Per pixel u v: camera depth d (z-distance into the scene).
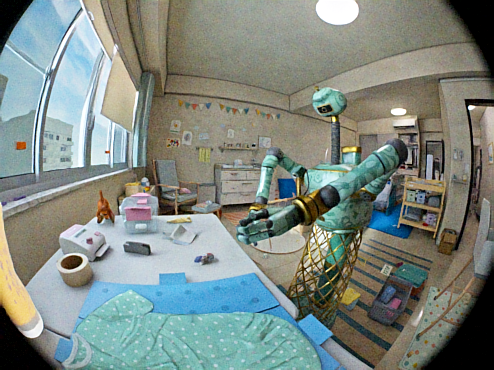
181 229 0.625
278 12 1.361
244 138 3.951
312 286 1.110
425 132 3.193
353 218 0.554
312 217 0.284
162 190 2.670
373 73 1.899
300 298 0.817
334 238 0.720
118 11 0.617
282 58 2.473
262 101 3.935
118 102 1.336
